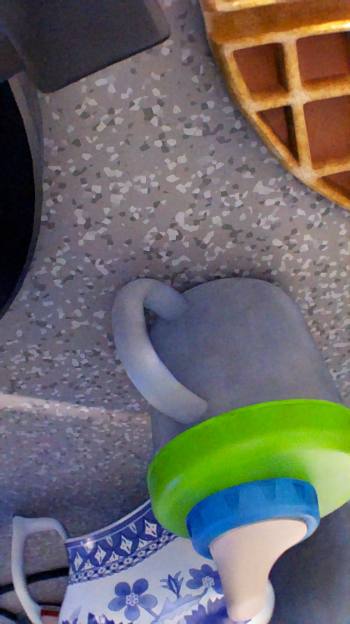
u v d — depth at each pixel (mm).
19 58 112
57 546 378
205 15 139
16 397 256
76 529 361
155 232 202
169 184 189
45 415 268
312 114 162
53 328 228
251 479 173
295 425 165
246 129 177
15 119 142
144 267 212
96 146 175
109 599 259
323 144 170
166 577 262
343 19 138
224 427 169
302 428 165
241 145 181
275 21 141
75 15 107
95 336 235
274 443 163
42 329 228
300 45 146
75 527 359
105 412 272
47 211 190
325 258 220
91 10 106
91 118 168
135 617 250
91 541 290
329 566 308
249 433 165
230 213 200
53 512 340
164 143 178
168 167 184
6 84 134
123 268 211
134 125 172
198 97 168
